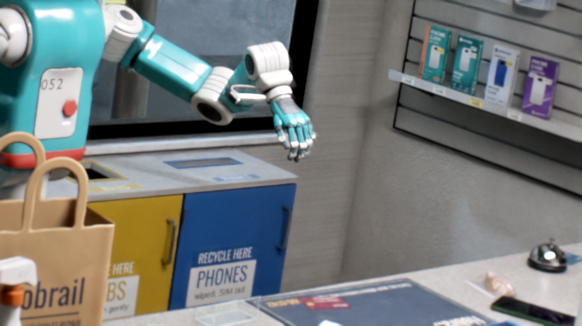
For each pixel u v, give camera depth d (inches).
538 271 114.73
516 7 168.47
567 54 162.81
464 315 101.59
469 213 174.56
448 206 177.14
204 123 172.70
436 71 174.16
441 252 177.90
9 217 81.65
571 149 162.22
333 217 188.24
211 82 99.01
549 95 161.46
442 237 177.81
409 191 182.12
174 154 165.93
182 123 170.44
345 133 186.22
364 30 184.36
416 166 181.27
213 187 155.75
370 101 187.50
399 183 183.45
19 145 94.39
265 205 161.60
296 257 185.32
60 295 78.85
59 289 78.73
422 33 179.72
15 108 93.78
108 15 98.60
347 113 185.65
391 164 184.55
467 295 106.47
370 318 98.42
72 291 79.27
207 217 156.23
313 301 100.20
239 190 158.48
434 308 102.24
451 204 176.77
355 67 184.76
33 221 82.67
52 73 94.66
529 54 166.96
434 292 105.78
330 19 179.94
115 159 159.99
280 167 179.86
